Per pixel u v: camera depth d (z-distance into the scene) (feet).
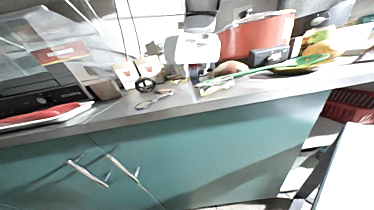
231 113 0.808
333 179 0.602
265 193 1.681
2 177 1.078
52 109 1.022
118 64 1.575
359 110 1.240
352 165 0.647
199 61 1.007
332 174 0.624
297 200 1.624
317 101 0.792
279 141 1.016
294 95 0.685
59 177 1.134
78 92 1.228
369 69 0.646
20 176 1.086
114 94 1.297
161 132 0.871
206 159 1.107
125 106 0.906
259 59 1.152
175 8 1.854
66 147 0.903
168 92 0.986
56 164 1.016
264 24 1.031
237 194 1.641
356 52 1.044
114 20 1.893
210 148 1.015
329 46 0.892
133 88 1.793
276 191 1.663
